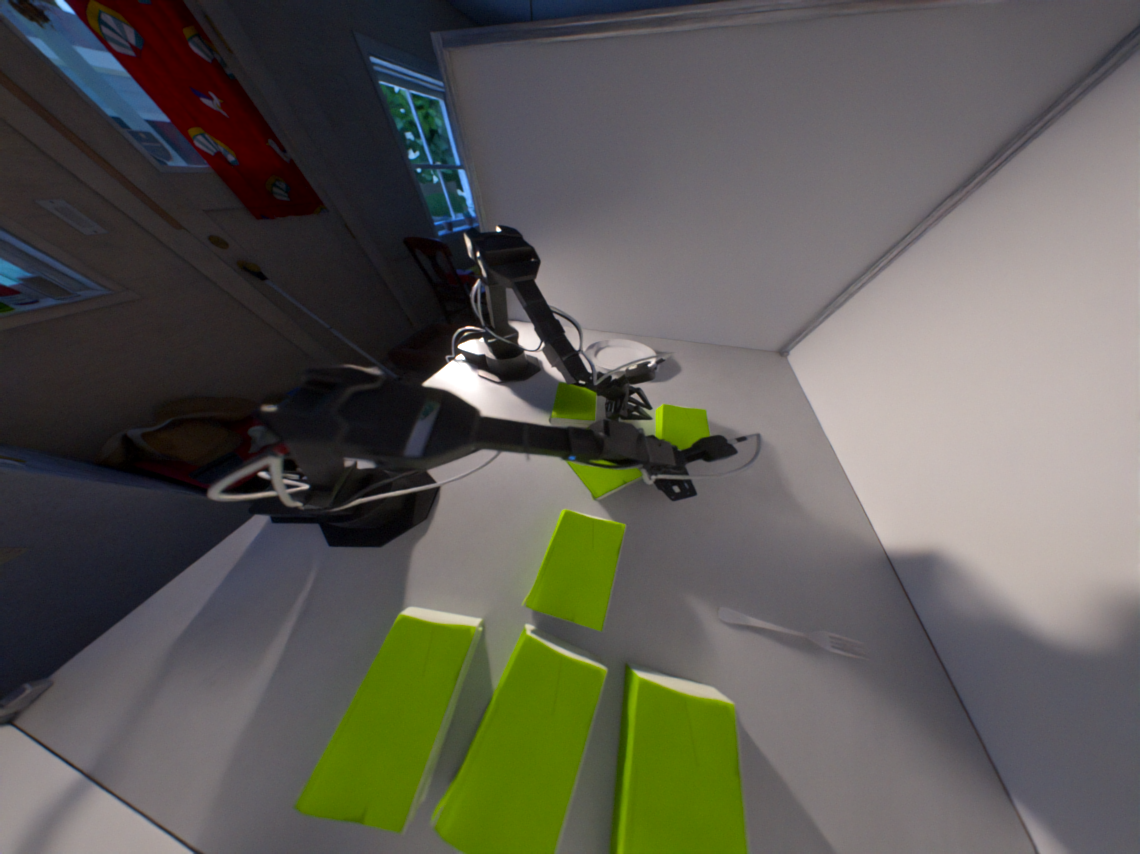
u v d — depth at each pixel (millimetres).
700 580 386
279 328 1491
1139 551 234
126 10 857
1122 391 267
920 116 425
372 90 1555
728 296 758
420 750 250
